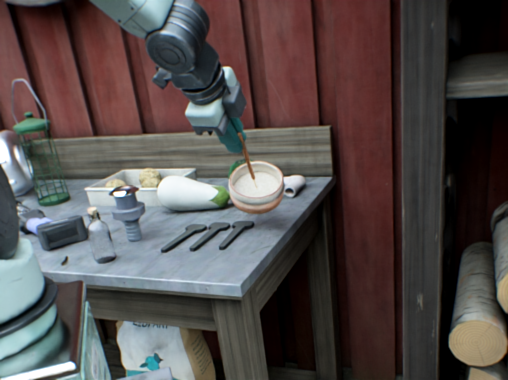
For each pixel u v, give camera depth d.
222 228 1.070
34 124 1.306
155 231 1.119
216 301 0.908
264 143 1.343
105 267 0.978
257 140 1.347
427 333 0.947
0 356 0.534
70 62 1.474
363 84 1.221
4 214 0.540
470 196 1.264
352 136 1.283
